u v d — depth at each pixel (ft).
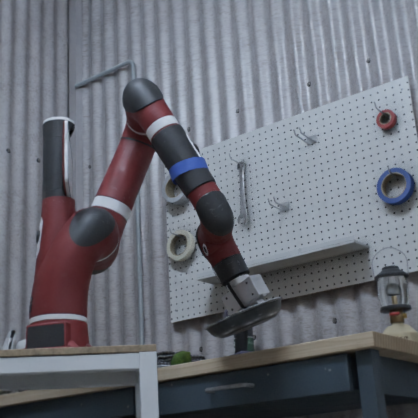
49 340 6.245
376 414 6.017
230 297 7.160
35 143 11.116
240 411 7.412
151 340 10.103
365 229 8.500
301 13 9.840
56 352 5.975
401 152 8.449
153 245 10.371
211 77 10.441
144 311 10.242
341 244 8.260
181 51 10.909
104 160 11.345
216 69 10.468
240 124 10.012
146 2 11.514
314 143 9.131
